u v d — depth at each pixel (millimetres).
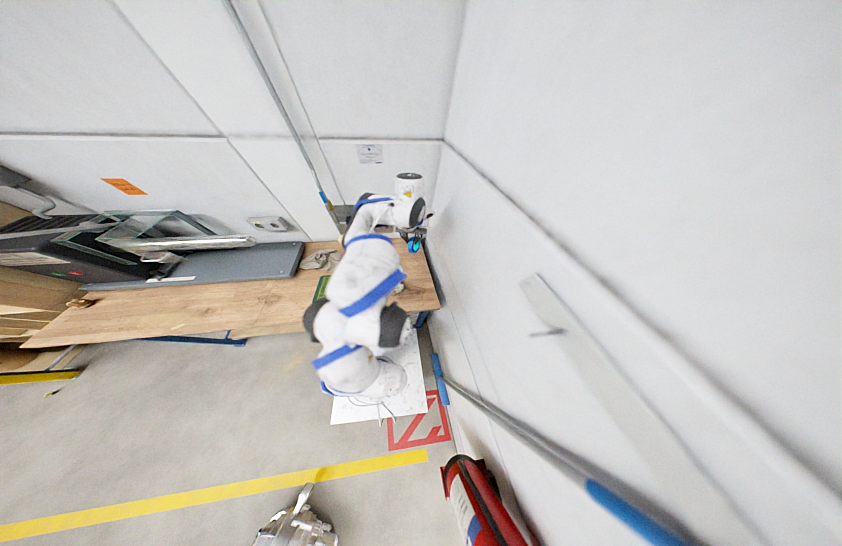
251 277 816
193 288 817
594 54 179
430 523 892
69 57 390
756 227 111
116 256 702
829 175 91
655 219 153
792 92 97
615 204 178
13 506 881
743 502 129
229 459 1012
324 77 458
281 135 563
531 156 270
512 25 273
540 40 232
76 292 780
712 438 138
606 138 178
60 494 910
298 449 1049
